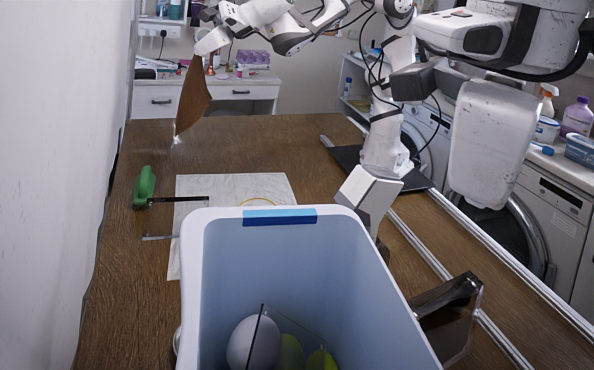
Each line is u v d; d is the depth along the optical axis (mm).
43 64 272
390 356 407
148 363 585
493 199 231
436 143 1931
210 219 475
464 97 255
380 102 1209
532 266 1402
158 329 635
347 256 524
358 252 503
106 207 1945
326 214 519
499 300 806
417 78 297
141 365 581
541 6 258
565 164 1386
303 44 960
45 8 265
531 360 690
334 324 535
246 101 2616
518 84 331
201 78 992
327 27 991
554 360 698
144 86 1883
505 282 859
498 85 318
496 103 245
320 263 526
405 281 812
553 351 715
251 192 1040
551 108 1683
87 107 495
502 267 904
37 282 317
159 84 1903
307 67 2771
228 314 501
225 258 489
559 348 723
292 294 521
